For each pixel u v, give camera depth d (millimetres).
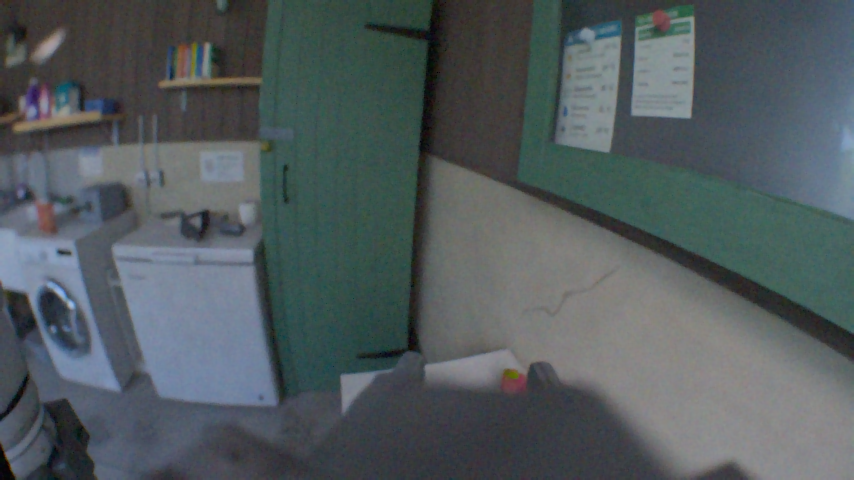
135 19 952
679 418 277
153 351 922
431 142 1435
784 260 143
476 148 951
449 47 1196
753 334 199
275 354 1278
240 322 1070
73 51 774
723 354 234
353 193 1228
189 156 1302
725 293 243
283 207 1133
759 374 182
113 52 932
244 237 1126
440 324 1281
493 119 836
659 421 307
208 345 1031
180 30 1104
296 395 1356
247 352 1109
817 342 121
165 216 1154
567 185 455
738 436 188
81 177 981
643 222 313
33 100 610
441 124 1293
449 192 1190
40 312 561
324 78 1071
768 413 159
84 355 747
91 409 683
